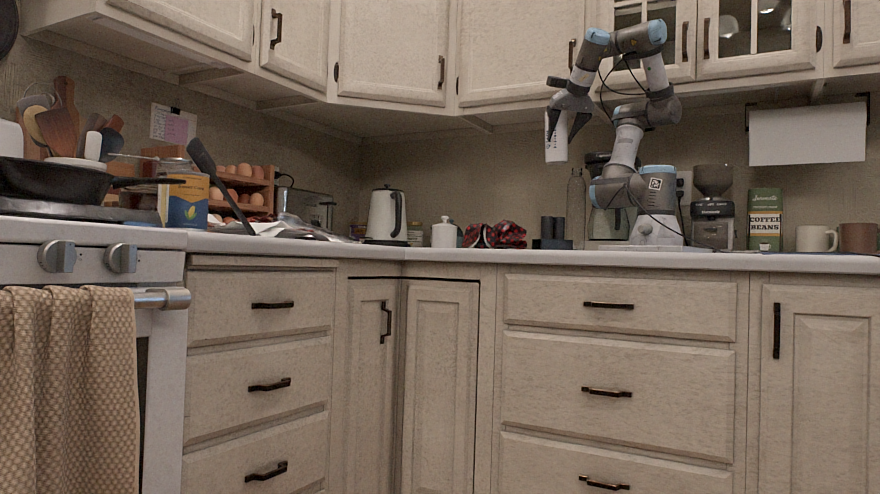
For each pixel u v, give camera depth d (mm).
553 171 2147
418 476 1683
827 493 1196
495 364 1574
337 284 1470
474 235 1670
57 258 817
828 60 1492
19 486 688
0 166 835
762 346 1267
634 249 1431
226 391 1150
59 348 753
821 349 1211
